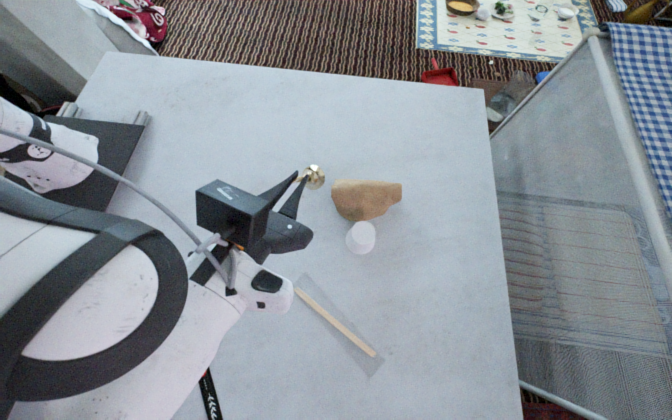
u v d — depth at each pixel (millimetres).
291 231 339
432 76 1945
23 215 130
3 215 127
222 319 256
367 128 772
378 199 595
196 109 785
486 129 780
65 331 122
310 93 817
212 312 248
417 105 808
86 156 649
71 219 141
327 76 844
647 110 603
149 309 149
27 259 123
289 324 575
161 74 833
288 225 343
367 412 519
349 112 793
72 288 124
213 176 704
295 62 1972
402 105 807
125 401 192
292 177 417
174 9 2164
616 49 666
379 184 596
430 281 615
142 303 146
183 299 180
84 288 130
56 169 602
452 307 595
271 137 754
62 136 603
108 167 667
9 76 1620
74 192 640
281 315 581
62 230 136
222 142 744
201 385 528
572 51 747
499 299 603
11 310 114
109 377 144
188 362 224
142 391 199
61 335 121
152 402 202
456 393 534
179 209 667
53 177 612
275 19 2145
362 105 804
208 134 753
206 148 736
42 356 118
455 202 691
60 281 123
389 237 652
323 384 535
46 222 134
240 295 270
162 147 734
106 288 135
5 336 111
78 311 126
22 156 540
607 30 729
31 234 128
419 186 706
